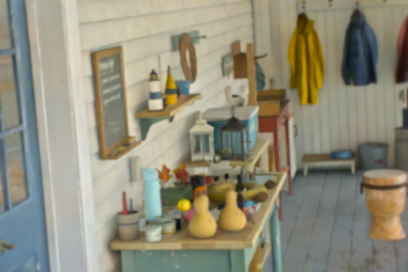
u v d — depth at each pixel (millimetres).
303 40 8777
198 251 3935
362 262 5994
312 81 8781
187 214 4139
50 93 3577
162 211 4459
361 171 8890
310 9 8799
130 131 4463
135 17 4632
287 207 7615
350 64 8749
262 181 4993
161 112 4472
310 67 8768
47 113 3593
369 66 8744
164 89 4936
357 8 8737
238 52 7847
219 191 4705
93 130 3884
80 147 3627
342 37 8807
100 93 3885
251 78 6119
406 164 8625
